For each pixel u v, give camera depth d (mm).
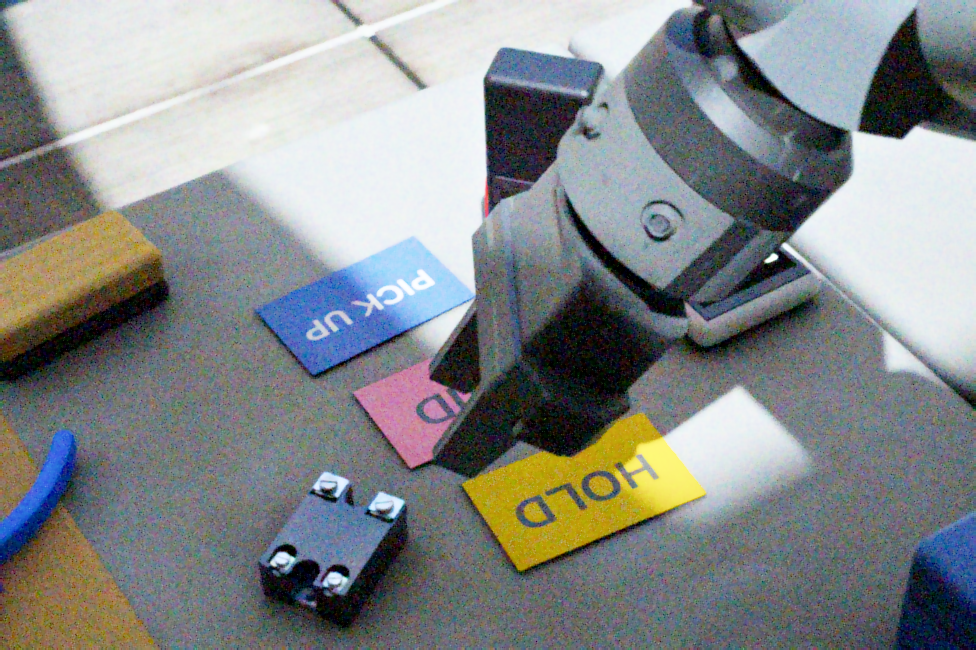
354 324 965
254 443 909
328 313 972
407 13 2473
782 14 602
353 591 819
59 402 932
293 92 2347
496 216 752
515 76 874
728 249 657
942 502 872
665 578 843
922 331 957
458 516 873
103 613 835
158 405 929
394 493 884
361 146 1077
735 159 633
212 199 1045
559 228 704
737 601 833
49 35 2450
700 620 826
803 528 863
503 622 827
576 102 868
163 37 2441
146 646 822
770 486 882
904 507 870
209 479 893
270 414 923
